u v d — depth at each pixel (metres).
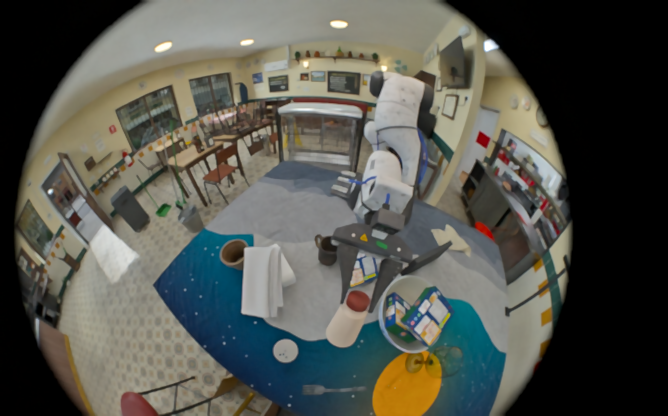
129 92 1.378
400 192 0.207
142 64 0.941
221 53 2.353
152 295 1.278
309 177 1.027
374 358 0.383
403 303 0.416
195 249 0.705
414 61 1.595
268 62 3.259
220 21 0.776
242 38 1.695
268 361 0.408
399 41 1.202
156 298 1.260
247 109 4.636
